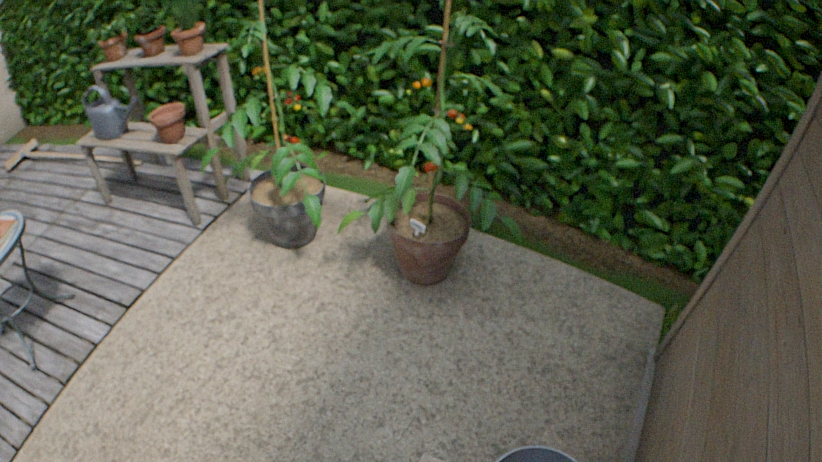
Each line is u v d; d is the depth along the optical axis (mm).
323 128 2059
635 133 1578
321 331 1700
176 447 1482
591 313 1812
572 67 1398
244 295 1763
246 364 1627
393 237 1608
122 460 1452
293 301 1756
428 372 1646
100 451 1460
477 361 1676
